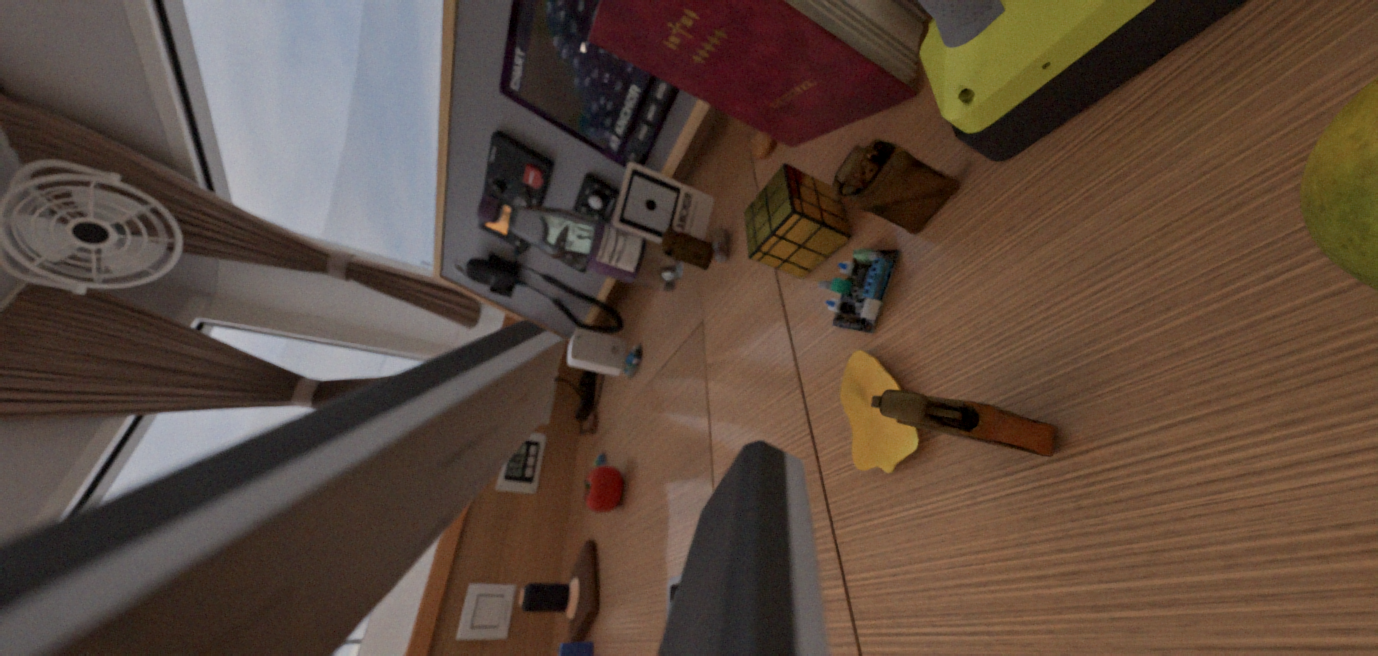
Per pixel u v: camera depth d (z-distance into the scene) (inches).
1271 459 4.94
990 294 8.36
